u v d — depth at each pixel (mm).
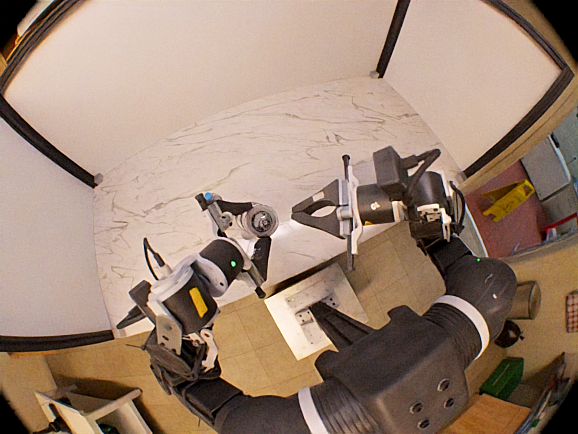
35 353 596
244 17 427
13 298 142
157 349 170
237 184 677
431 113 714
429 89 646
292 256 604
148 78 478
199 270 217
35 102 207
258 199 659
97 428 359
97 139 546
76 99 348
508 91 289
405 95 803
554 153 888
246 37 507
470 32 274
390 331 193
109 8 167
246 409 152
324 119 762
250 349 1179
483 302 140
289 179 679
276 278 585
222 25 428
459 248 246
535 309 583
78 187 584
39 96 208
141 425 720
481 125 489
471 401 806
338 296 839
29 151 278
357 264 1339
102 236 627
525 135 601
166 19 319
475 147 567
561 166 811
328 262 1348
